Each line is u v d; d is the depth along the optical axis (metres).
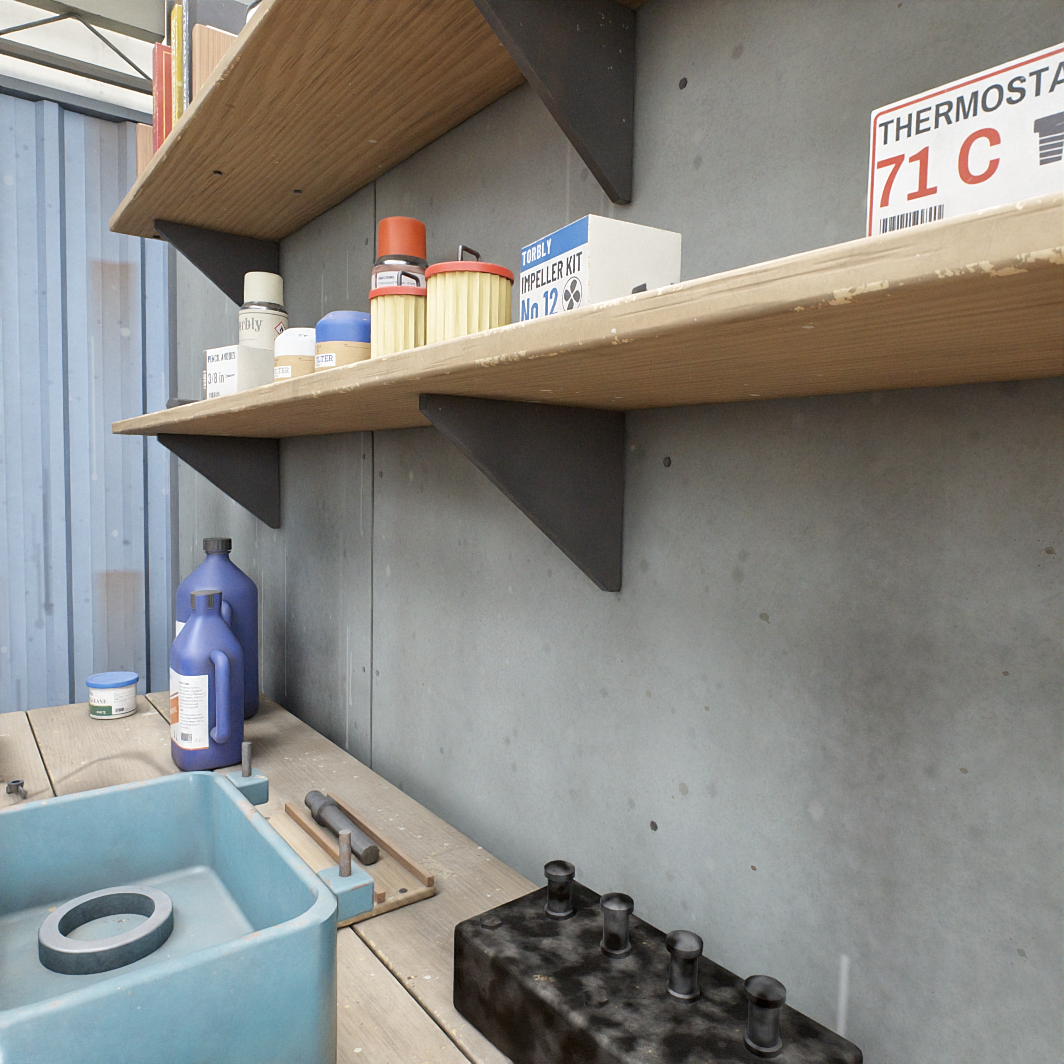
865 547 0.520
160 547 2.233
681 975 0.499
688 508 0.643
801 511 0.558
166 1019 0.402
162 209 1.205
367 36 0.717
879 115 0.322
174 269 2.040
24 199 1.982
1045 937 0.440
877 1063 0.522
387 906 0.716
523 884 0.774
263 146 0.965
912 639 0.496
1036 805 0.442
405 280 0.848
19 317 1.993
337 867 0.509
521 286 0.533
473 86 0.806
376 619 1.109
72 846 0.610
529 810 0.829
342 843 0.496
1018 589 0.447
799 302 0.271
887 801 0.512
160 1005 0.400
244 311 1.096
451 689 0.950
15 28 1.830
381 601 1.095
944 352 0.352
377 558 1.102
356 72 0.782
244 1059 0.428
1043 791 0.439
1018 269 0.217
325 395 0.609
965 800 0.473
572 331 0.367
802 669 0.561
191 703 1.030
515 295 0.825
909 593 0.497
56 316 2.017
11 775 1.019
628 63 0.668
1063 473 0.427
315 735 1.201
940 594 0.482
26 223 1.989
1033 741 0.442
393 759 1.079
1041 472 0.436
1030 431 0.440
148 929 0.552
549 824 0.802
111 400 2.132
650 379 0.470
